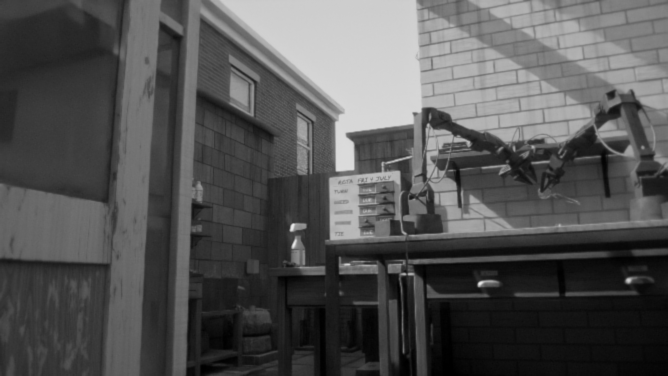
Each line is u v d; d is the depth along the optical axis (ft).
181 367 3.417
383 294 6.034
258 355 15.251
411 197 5.471
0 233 2.079
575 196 7.597
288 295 7.339
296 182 20.642
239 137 19.305
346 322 18.814
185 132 3.686
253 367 14.611
